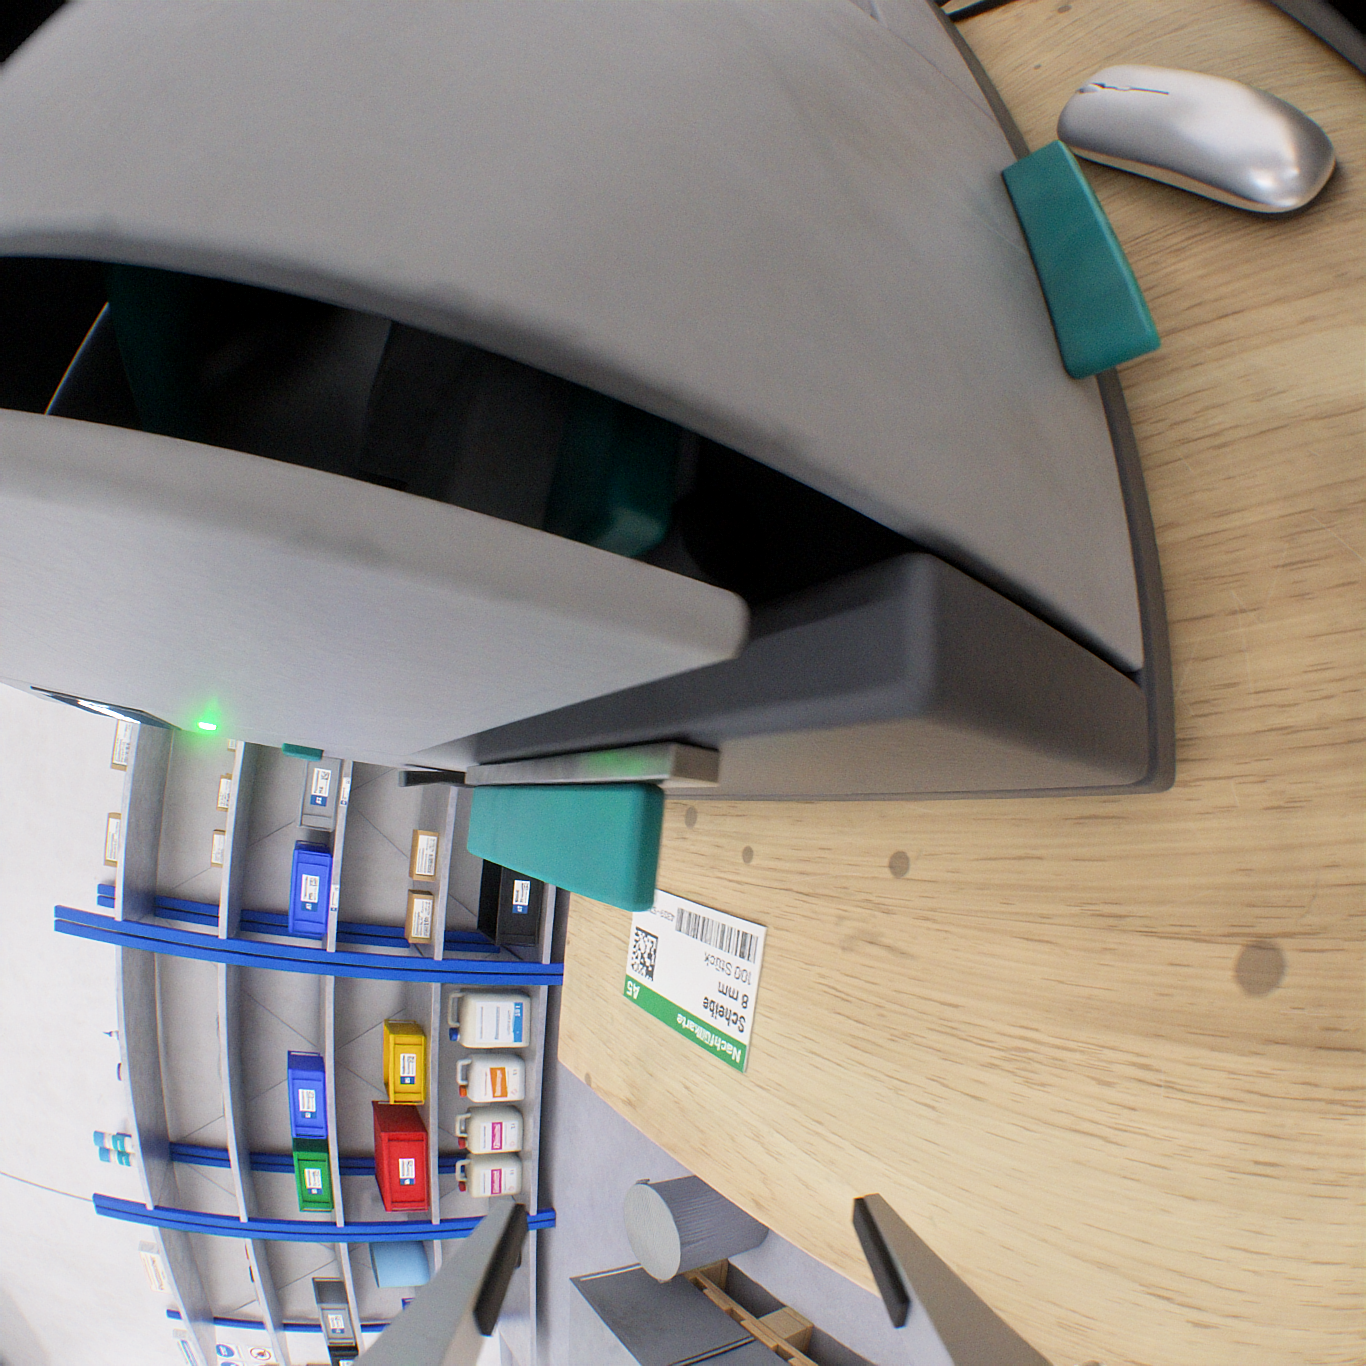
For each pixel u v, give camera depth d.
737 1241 1.229
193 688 0.096
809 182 0.066
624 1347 0.961
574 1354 1.130
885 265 0.072
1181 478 0.128
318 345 0.183
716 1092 0.237
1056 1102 0.128
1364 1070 0.067
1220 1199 0.083
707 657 0.051
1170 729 0.114
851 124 0.077
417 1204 1.956
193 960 2.091
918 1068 0.166
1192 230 0.117
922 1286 0.068
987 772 0.104
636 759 0.107
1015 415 0.086
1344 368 0.085
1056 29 0.143
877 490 0.064
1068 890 0.142
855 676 0.072
